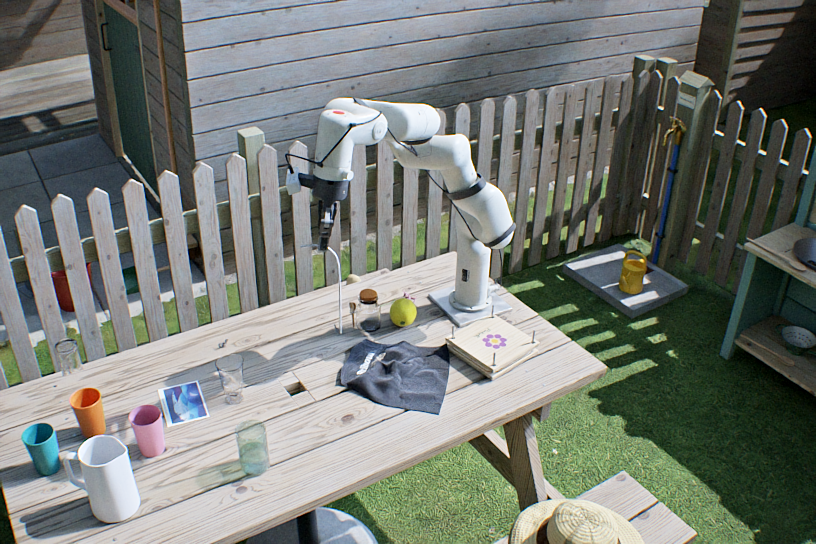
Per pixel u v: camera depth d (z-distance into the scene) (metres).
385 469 1.758
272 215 2.870
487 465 2.750
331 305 2.308
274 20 3.325
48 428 1.694
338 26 3.510
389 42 3.697
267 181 2.792
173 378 2.005
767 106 6.127
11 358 3.187
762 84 5.957
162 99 3.660
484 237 2.093
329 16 3.461
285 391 1.975
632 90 3.816
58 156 5.026
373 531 2.487
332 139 1.561
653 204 3.943
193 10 3.105
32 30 6.743
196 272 3.810
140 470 1.722
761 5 5.490
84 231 4.148
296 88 3.543
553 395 1.999
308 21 3.416
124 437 1.811
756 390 3.102
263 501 1.661
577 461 2.767
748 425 2.908
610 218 3.996
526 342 2.101
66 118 5.644
